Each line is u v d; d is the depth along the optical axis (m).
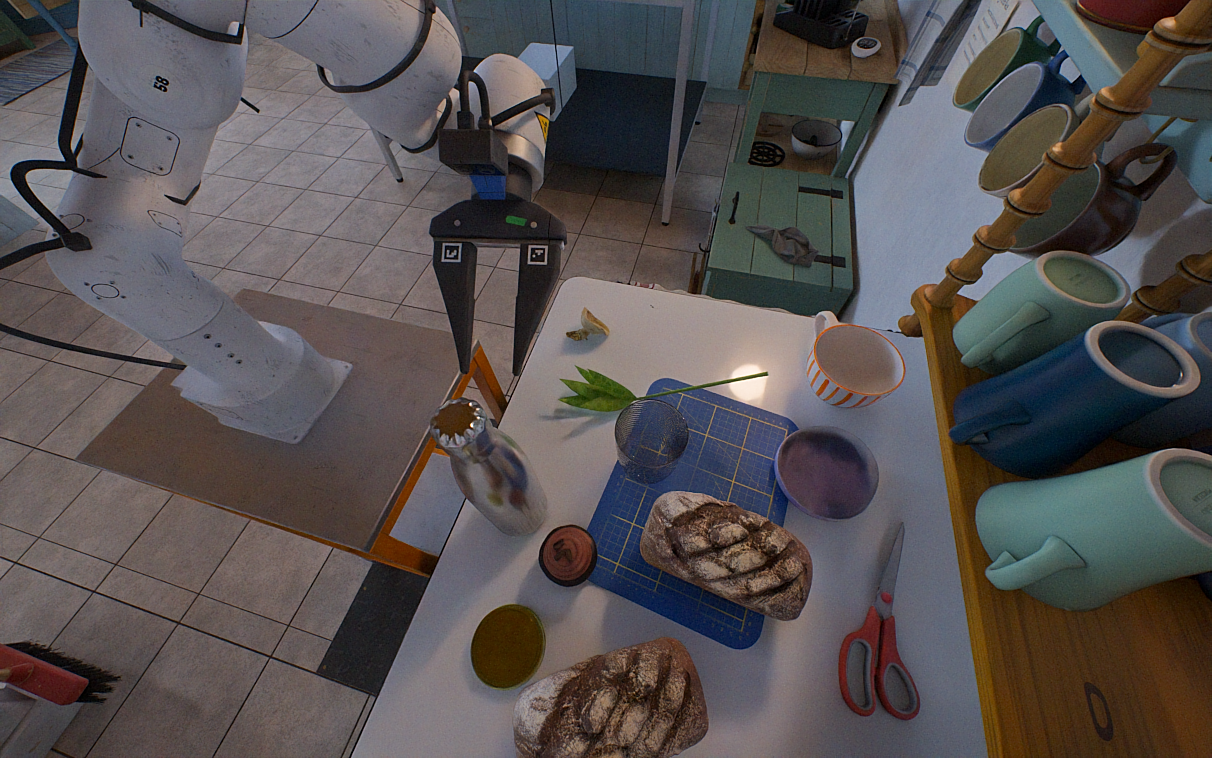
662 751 0.347
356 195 2.189
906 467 0.556
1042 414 0.288
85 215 0.358
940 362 0.376
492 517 0.432
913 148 0.944
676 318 0.698
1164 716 0.244
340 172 2.301
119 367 1.639
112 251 0.358
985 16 0.754
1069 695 0.250
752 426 0.588
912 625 0.461
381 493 0.513
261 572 1.233
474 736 0.420
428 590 0.490
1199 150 0.361
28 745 0.989
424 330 0.647
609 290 0.735
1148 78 0.248
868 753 0.407
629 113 2.122
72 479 1.398
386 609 1.173
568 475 0.560
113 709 1.069
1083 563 0.245
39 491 1.378
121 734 1.043
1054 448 0.295
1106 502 0.232
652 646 0.382
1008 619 0.271
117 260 0.360
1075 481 0.255
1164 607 0.273
